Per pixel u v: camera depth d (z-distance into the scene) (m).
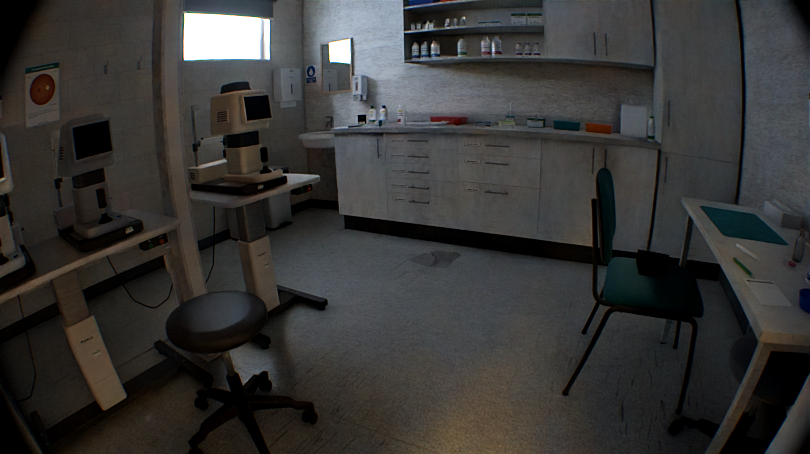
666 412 1.233
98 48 1.924
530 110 3.068
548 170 2.590
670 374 1.448
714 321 1.780
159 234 1.217
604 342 1.767
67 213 1.129
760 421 1.003
